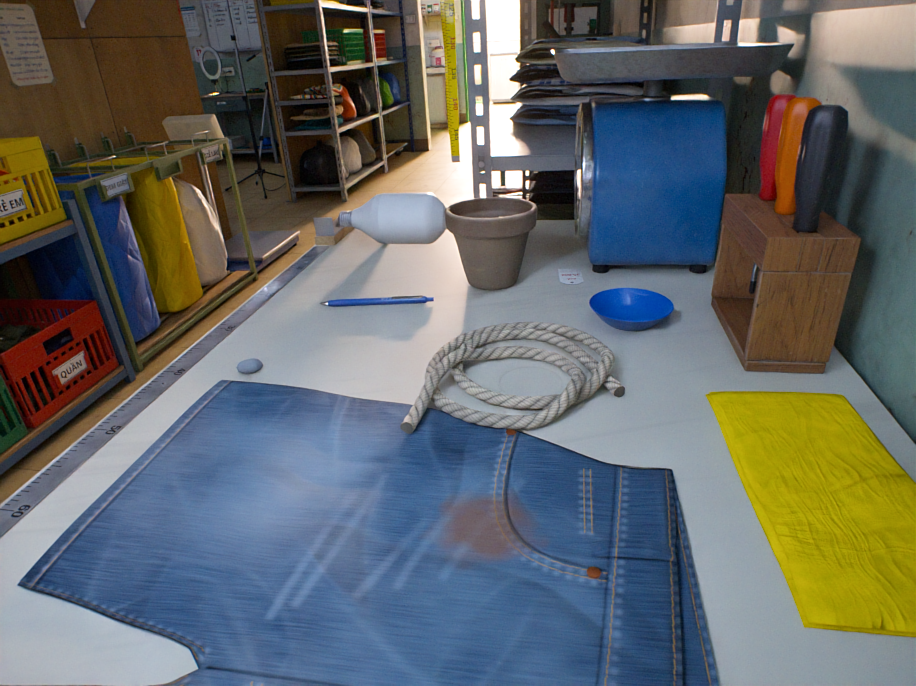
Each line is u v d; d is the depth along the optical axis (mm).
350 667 291
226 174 6003
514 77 1339
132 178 2353
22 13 2232
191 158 3328
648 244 734
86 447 477
